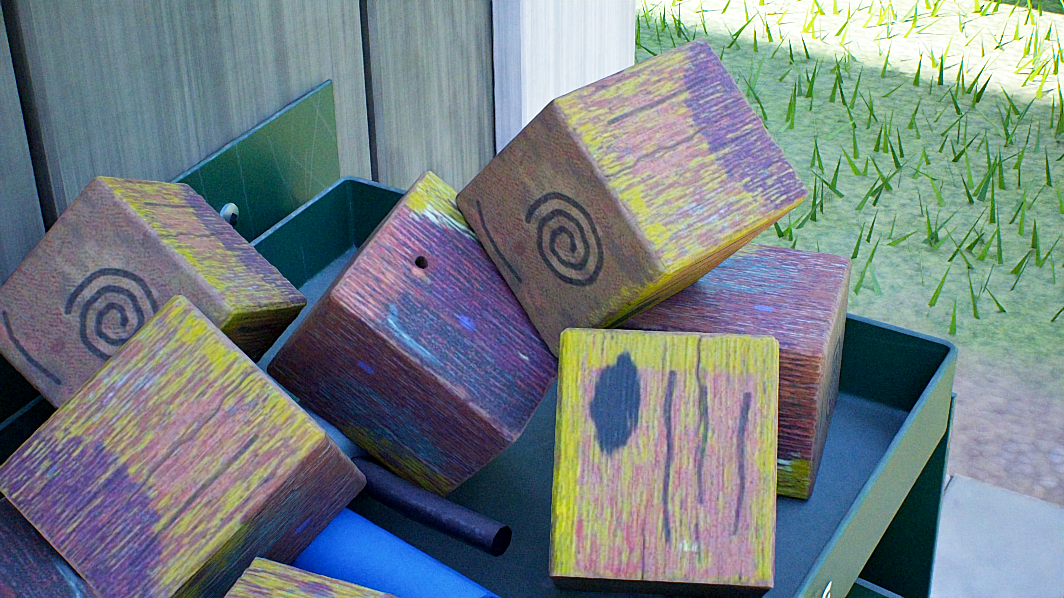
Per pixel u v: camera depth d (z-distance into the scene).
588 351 0.520
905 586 0.697
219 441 0.484
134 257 0.544
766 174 0.552
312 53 0.734
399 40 0.793
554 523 0.509
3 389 0.612
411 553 0.530
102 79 0.622
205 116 0.680
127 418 0.489
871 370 0.649
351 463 0.521
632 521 0.507
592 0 0.915
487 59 0.872
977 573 2.179
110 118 0.631
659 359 0.517
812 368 0.574
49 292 0.550
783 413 0.587
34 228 0.611
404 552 0.530
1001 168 3.065
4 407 0.615
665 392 0.515
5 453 0.595
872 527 0.573
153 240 0.543
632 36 0.972
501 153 0.543
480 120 0.883
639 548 0.505
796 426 0.589
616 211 0.515
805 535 0.592
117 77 0.628
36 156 0.613
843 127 3.253
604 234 0.523
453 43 0.837
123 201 0.546
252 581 0.478
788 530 0.594
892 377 0.646
